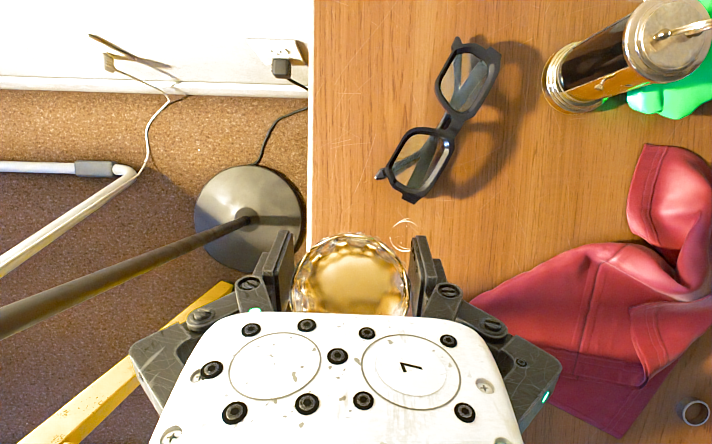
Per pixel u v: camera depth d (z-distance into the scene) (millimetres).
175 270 933
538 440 365
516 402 122
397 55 320
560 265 334
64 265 930
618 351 350
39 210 913
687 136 330
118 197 910
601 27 319
